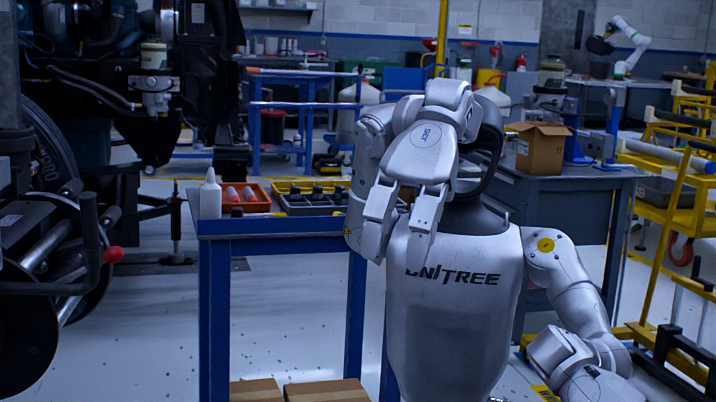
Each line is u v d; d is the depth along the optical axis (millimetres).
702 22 11281
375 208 826
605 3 10846
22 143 1922
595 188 3334
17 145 1912
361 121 1008
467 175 4543
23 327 1798
